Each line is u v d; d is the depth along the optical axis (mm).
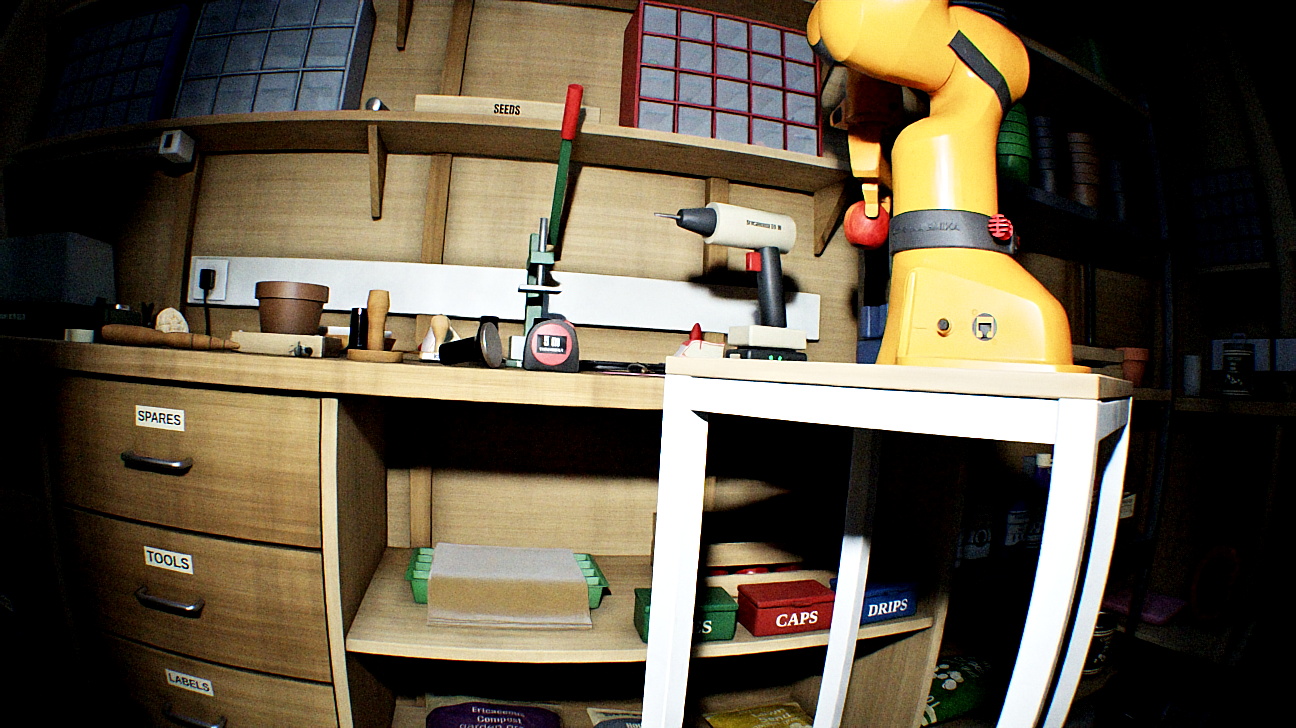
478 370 854
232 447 817
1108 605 1601
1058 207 1226
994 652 1716
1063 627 344
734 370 564
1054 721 580
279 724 819
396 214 1400
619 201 1491
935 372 432
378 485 1243
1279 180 955
